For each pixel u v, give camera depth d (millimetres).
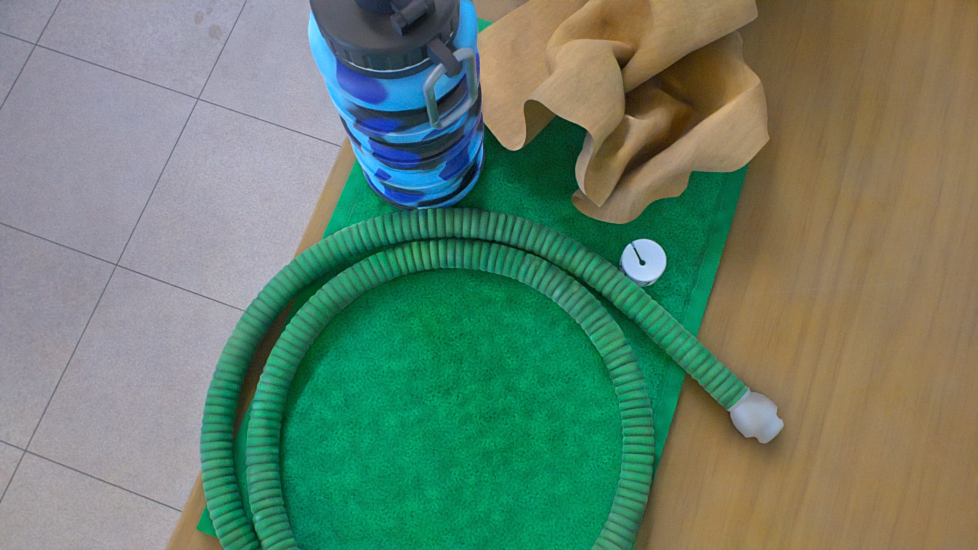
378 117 383
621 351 463
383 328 486
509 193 506
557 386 476
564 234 499
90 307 1426
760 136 456
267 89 1527
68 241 1457
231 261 1443
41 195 1480
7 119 1520
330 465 467
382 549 455
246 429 472
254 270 1438
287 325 474
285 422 473
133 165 1492
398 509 460
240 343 470
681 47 460
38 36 1562
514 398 475
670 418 470
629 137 468
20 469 1358
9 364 1403
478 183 508
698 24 452
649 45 468
